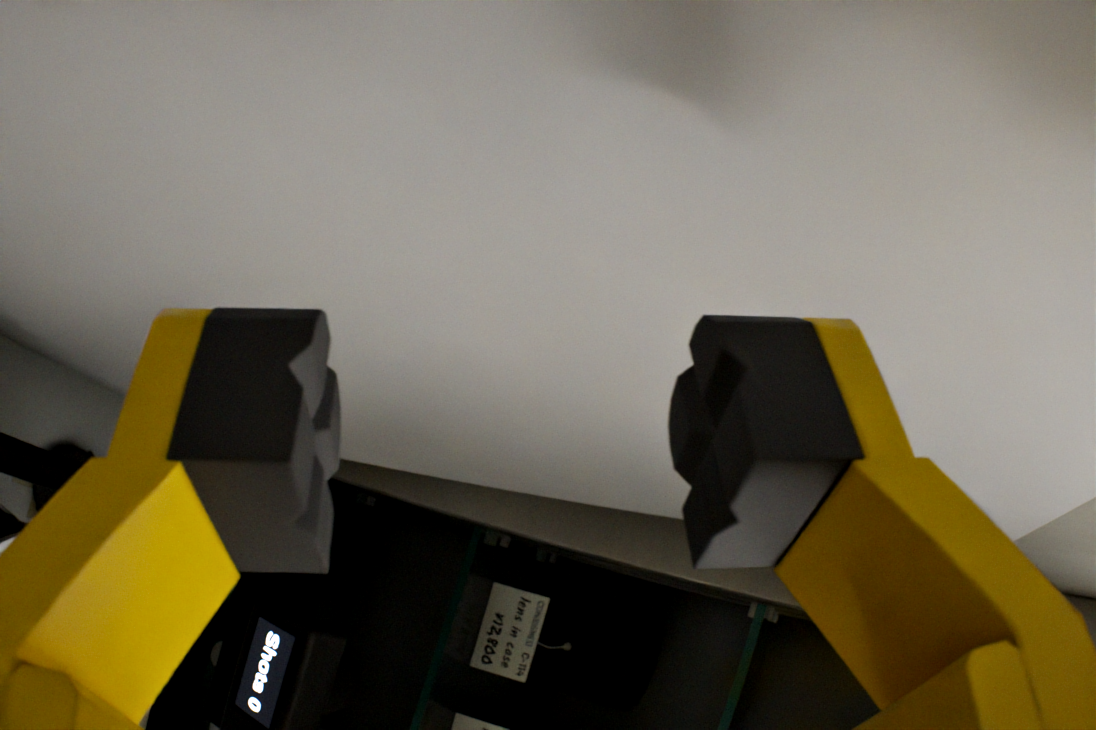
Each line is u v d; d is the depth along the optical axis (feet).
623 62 0.236
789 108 0.235
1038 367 0.361
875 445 0.173
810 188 0.277
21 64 0.287
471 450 1.074
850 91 0.216
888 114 0.220
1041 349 0.339
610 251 0.378
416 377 0.729
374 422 1.039
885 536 0.167
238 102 0.307
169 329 0.183
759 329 0.198
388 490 2.044
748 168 0.277
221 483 0.166
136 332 0.847
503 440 0.942
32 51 0.275
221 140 0.345
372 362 0.712
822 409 0.180
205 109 0.317
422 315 0.544
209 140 0.346
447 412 0.856
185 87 0.299
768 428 0.176
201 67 0.282
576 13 0.218
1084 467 0.503
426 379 0.728
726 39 0.211
